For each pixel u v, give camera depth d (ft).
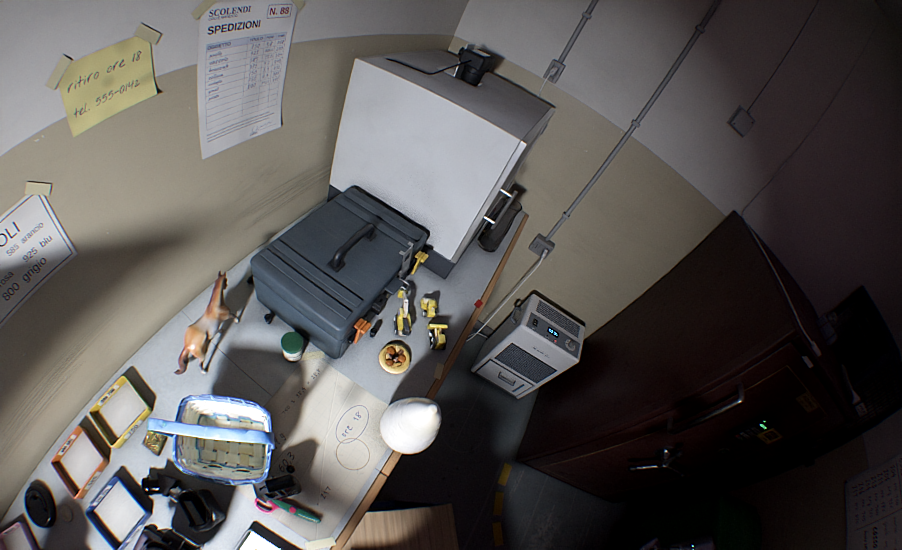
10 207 0.525
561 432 4.273
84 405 1.277
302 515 1.540
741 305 2.385
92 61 0.637
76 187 0.875
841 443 2.241
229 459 1.589
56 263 0.882
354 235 2.368
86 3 0.437
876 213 1.758
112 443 1.211
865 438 1.793
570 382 5.065
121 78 0.830
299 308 2.084
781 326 1.761
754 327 2.082
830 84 1.562
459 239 2.894
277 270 2.098
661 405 2.768
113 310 1.416
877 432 1.572
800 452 1.981
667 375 2.968
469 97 2.379
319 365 2.295
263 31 1.418
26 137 0.496
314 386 2.177
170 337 1.907
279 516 1.500
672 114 3.002
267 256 2.121
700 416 2.367
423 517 2.242
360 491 1.810
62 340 1.025
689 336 2.970
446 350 2.783
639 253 4.249
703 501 3.239
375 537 2.005
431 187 2.692
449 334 2.901
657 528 3.703
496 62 3.595
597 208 4.183
